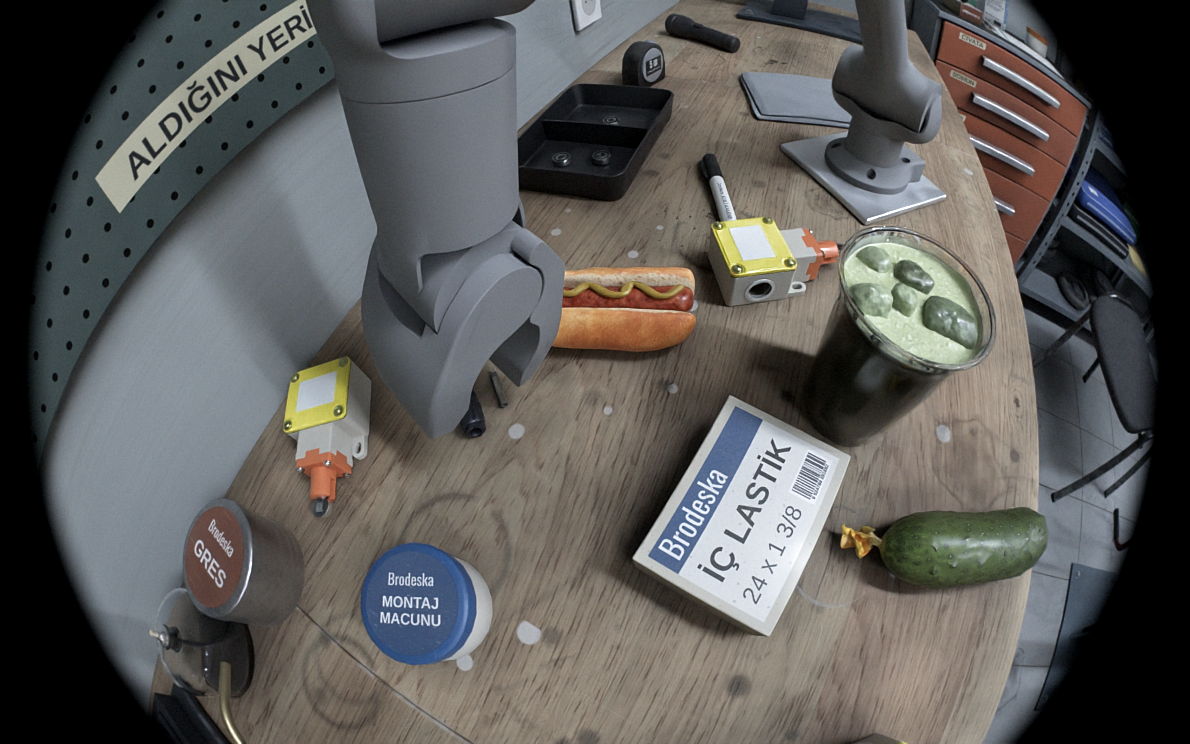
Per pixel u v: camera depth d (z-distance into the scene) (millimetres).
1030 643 673
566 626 241
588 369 337
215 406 293
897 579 223
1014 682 626
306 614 254
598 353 344
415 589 219
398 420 333
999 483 237
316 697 218
